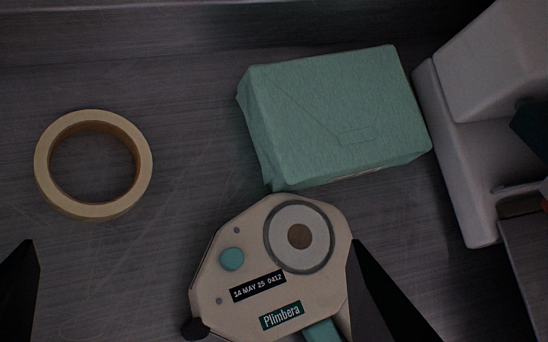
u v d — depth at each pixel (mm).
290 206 540
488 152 614
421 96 644
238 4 525
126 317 501
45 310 482
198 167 561
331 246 542
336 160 554
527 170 624
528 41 519
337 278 535
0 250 484
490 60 545
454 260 624
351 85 584
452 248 627
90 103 545
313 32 616
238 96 580
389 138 581
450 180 621
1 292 114
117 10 487
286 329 506
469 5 649
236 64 608
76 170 523
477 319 612
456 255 626
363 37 660
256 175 578
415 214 625
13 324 118
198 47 584
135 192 515
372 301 119
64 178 518
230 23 554
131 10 492
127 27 516
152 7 496
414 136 592
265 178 564
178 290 522
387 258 598
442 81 609
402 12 624
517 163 622
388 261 598
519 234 584
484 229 587
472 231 602
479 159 607
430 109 633
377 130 579
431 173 647
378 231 604
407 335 111
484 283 627
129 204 511
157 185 543
